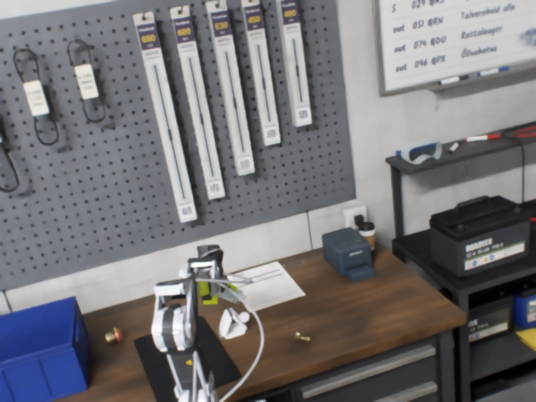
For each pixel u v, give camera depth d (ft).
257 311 6.426
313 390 5.610
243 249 7.368
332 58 6.837
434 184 7.933
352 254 6.757
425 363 6.062
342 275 6.820
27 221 6.377
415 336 5.704
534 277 7.825
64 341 6.334
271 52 6.593
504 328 7.680
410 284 6.477
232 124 6.533
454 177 7.997
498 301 7.491
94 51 6.026
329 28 6.709
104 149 6.378
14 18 5.708
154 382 5.497
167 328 3.830
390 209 7.847
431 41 7.174
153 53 6.030
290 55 6.479
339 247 6.784
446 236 6.780
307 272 7.087
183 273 5.362
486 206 7.001
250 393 5.320
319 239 7.661
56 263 6.694
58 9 5.858
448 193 8.053
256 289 6.875
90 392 5.523
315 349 5.627
